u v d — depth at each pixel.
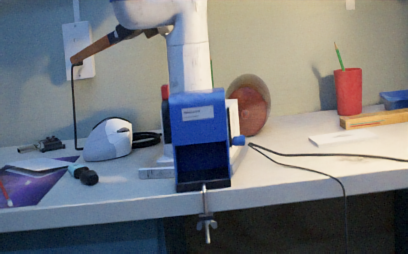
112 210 0.924
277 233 1.517
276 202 0.920
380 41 1.478
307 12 1.470
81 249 0.975
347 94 1.366
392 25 1.472
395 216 1.498
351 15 1.470
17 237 0.973
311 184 0.916
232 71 1.492
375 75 1.490
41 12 1.475
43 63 1.493
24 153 1.388
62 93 1.503
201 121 0.907
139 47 1.486
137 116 1.510
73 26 1.439
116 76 1.496
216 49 1.485
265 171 0.990
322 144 1.107
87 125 1.514
